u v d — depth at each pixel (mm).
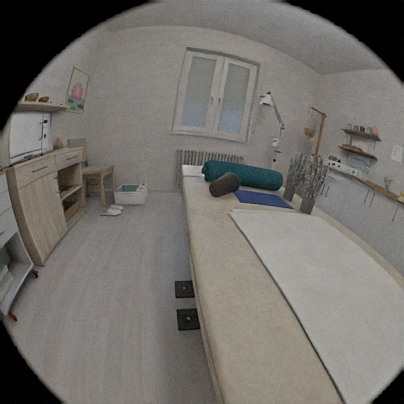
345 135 1774
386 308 188
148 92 1611
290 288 254
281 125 1904
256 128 2235
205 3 512
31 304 444
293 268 303
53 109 697
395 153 1003
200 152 2161
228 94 1978
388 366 74
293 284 263
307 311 209
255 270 293
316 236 451
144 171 2203
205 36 1217
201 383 464
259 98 1944
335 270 307
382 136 1129
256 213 529
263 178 834
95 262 957
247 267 298
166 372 484
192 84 1789
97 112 1523
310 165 594
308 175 610
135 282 908
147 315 730
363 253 392
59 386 181
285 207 655
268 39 1215
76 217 1288
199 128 2170
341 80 1400
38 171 610
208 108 2028
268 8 486
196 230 393
